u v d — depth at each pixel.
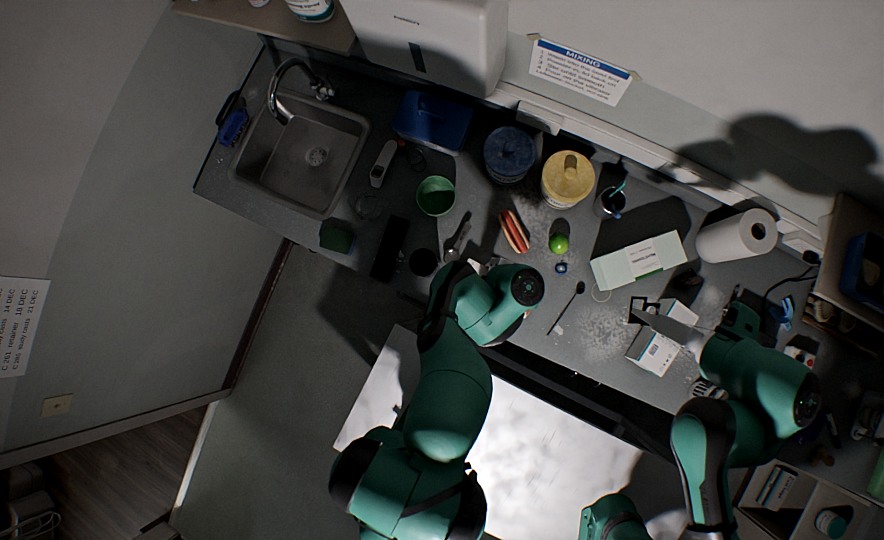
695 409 0.492
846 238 0.670
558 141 1.158
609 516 0.985
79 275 1.054
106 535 2.289
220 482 2.187
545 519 1.093
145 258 1.293
